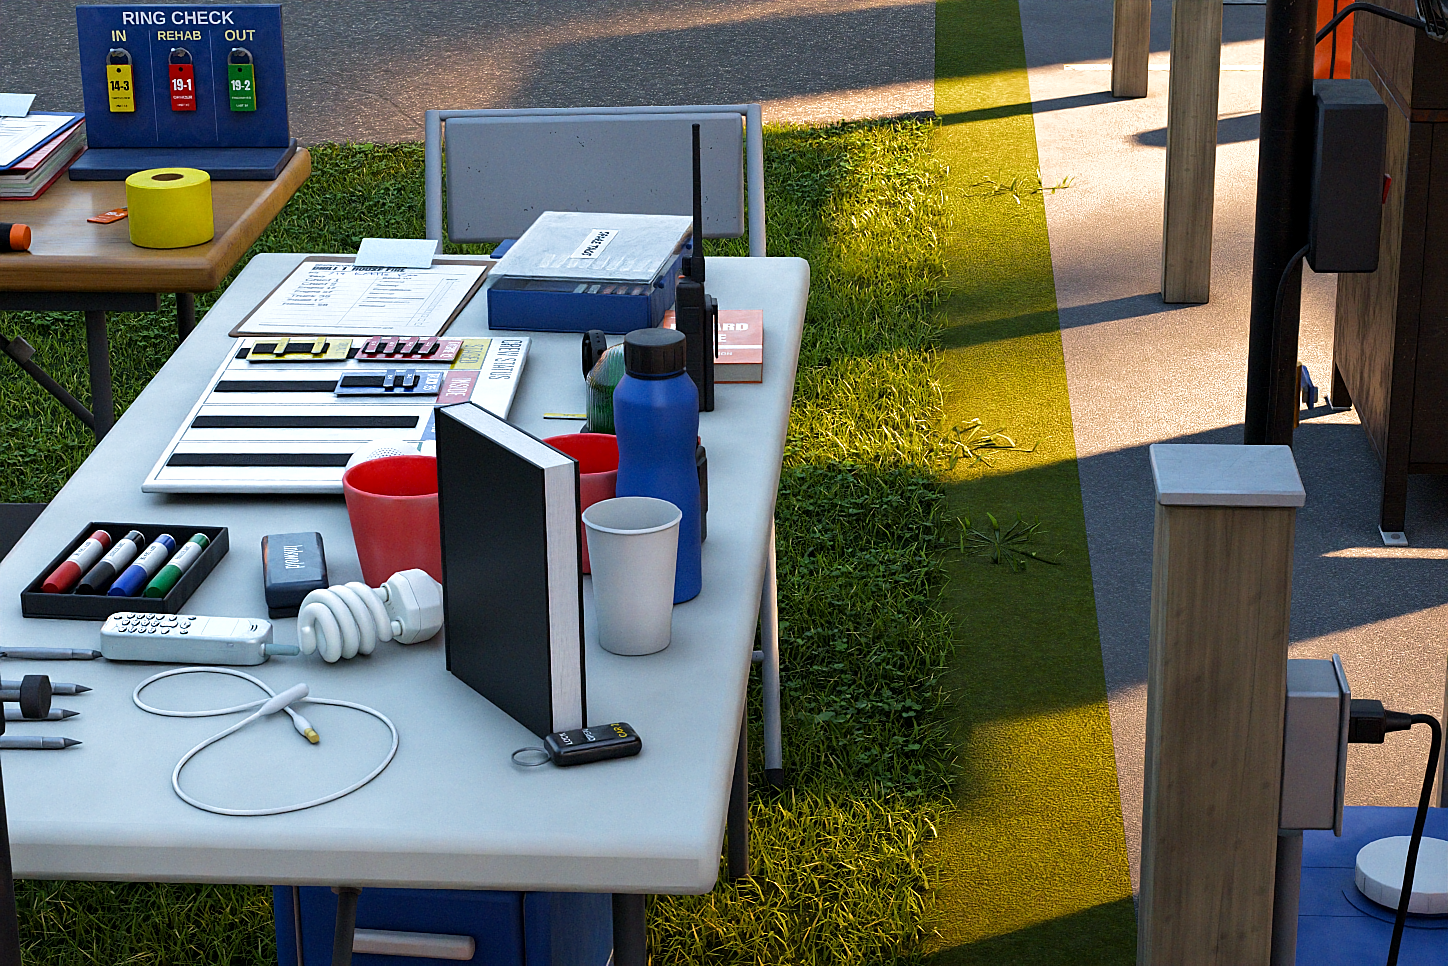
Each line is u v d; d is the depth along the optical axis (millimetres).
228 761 2153
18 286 3490
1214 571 2048
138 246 3517
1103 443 5059
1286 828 2124
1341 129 2530
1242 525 2035
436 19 8747
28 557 2549
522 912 2976
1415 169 4428
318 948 3017
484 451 2173
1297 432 5101
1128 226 6416
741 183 3972
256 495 2690
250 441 2769
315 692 2269
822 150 7108
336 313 3222
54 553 2557
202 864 2054
